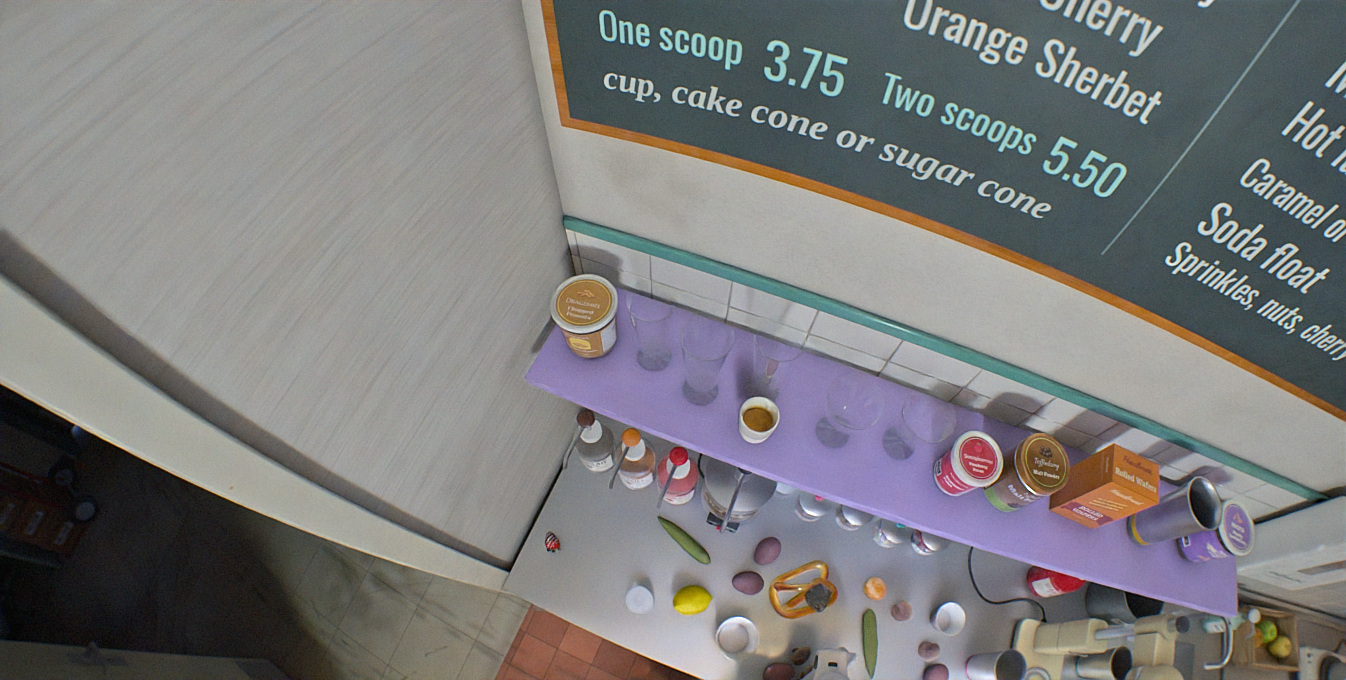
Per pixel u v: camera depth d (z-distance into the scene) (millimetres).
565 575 1183
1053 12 324
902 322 791
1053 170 440
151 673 990
